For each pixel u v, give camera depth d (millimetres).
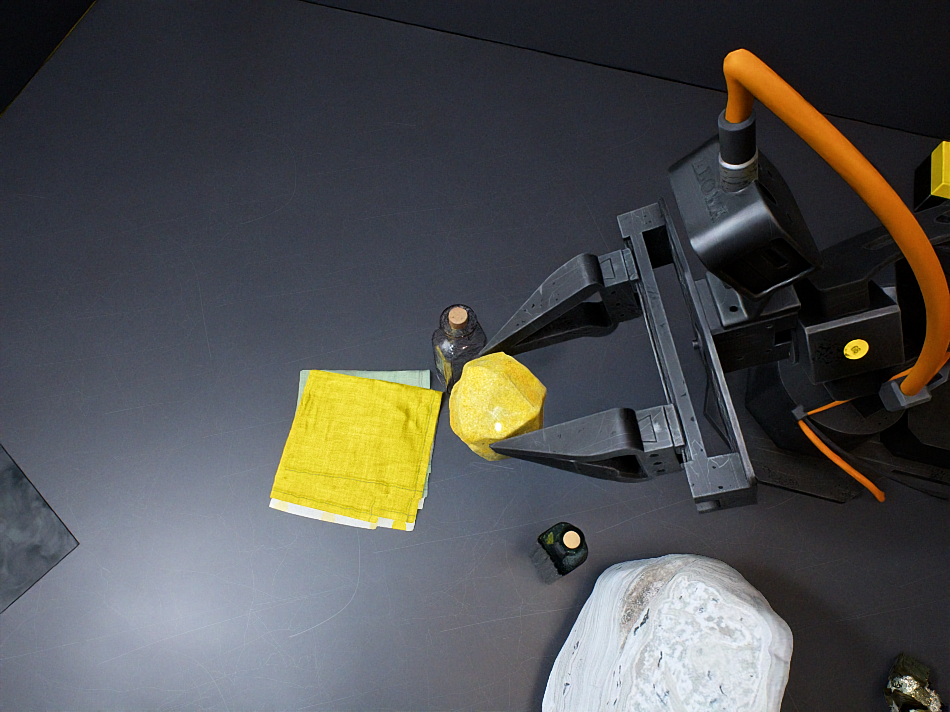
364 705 548
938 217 255
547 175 788
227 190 782
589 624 511
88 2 919
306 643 569
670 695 434
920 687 523
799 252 196
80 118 833
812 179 783
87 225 761
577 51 860
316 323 704
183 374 679
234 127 825
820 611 577
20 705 550
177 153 807
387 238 751
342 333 699
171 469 636
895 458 626
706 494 247
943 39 701
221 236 753
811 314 253
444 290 721
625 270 303
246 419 658
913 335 277
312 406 645
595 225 757
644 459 270
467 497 622
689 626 455
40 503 621
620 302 317
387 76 861
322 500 615
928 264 176
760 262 203
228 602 584
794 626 572
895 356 246
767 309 247
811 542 602
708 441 645
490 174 790
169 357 688
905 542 602
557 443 282
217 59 877
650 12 779
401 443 634
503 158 800
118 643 570
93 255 743
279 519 615
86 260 741
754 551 599
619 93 845
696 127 820
